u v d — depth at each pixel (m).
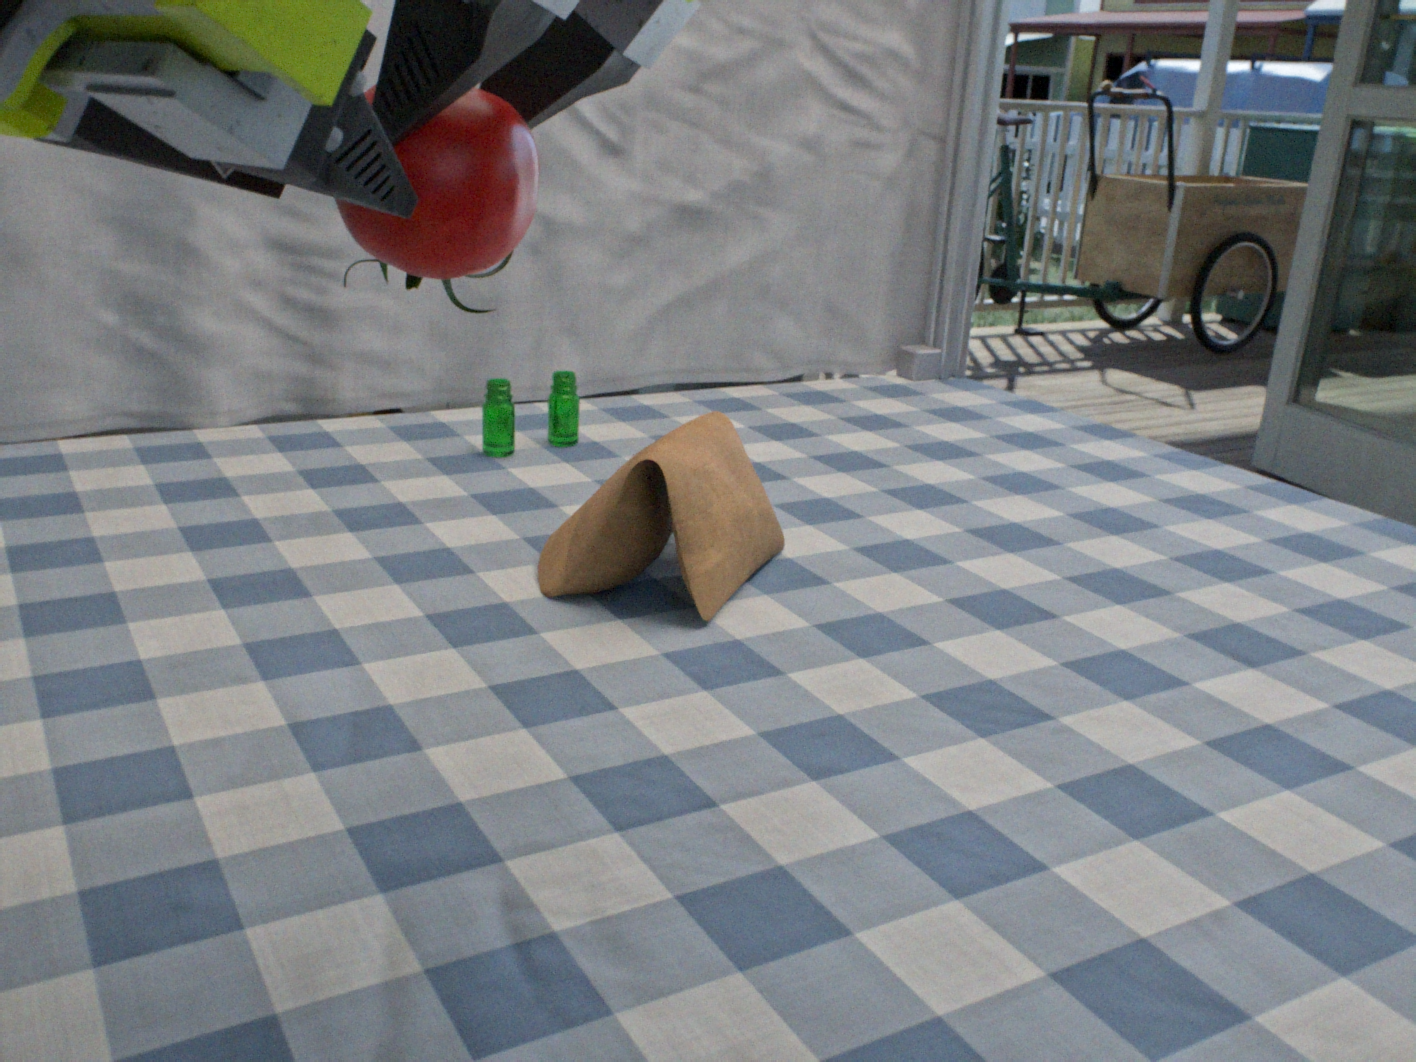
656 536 0.671
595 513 0.652
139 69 0.263
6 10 0.274
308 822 0.457
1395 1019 0.391
